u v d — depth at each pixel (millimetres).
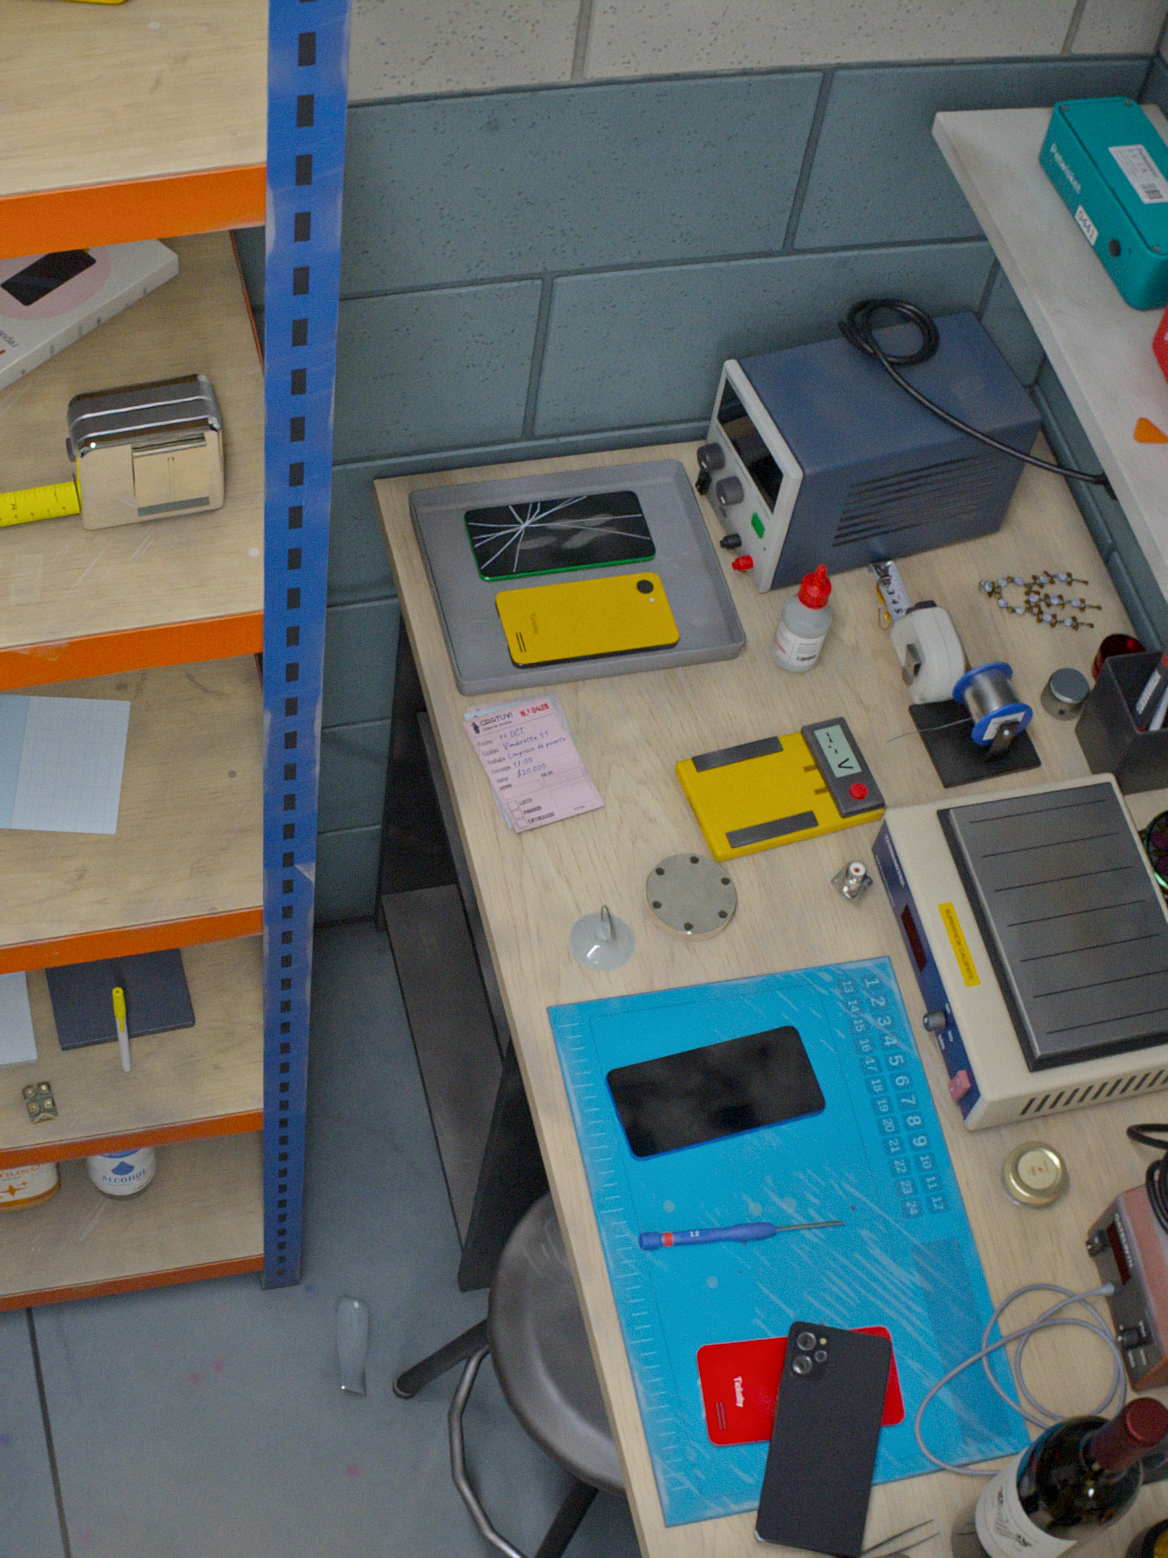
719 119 1647
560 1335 1774
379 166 1628
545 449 1950
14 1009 2004
